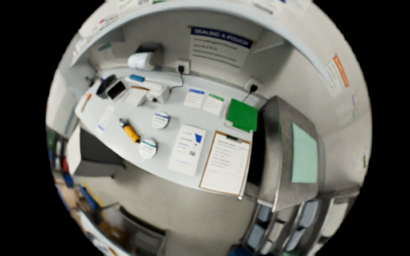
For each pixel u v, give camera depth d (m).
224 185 0.424
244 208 1.105
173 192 1.073
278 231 0.445
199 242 0.760
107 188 0.772
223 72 0.499
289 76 0.353
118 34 0.187
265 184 0.362
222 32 0.278
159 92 0.450
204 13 0.198
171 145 0.461
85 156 0.330
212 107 0.583
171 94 0.575
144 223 0.738
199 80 0.566
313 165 0.335
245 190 0.498
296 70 0.298
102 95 0.400
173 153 0.423
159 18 0.204
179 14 0.200
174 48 0.394
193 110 0.555
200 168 0.444
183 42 0.357
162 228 0.781
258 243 0.514
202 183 0.413
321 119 0.448
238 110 0.491
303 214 0.336
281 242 0.361
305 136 0.398
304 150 0.357
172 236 0.744
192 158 0.425
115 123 0.432
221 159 0.473
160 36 0.313
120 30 0.175
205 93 0.619
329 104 0.292
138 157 0.402
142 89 0.476
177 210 0.973
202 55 0.419
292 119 0.433
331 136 0.489
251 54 0.346
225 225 0.957
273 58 0.314
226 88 0.574
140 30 0.246
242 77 0.493
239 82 0.533
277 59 0.308
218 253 0.649
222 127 0.545
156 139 0.457
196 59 0.449
